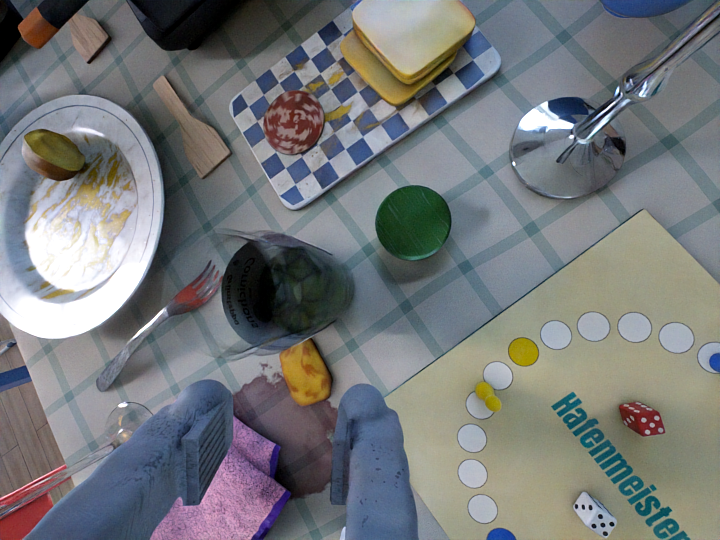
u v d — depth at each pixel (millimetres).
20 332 270
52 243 266
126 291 230
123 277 234
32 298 254
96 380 253
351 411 139
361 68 214
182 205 251
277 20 244
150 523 99
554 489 181
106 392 254
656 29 188
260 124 235
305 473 216
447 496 192
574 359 183
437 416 197
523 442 186
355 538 82
